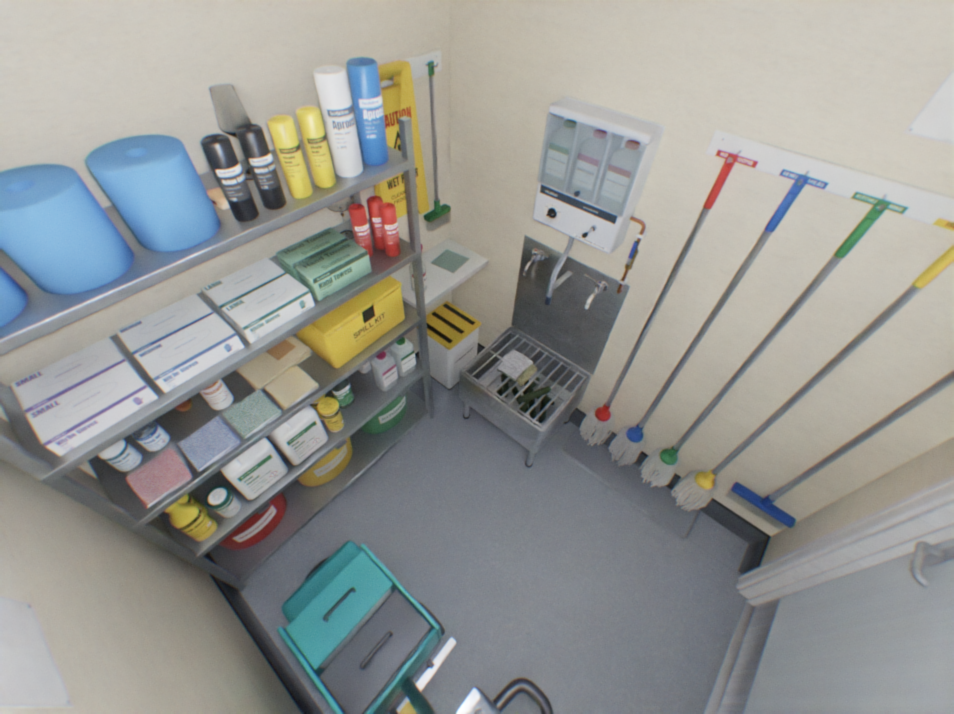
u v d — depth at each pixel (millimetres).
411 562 2028
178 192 930
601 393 2284
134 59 1018
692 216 1442
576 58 1404
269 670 1608
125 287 917
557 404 2377
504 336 2412
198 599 1501
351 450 2260
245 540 1887
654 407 1926
